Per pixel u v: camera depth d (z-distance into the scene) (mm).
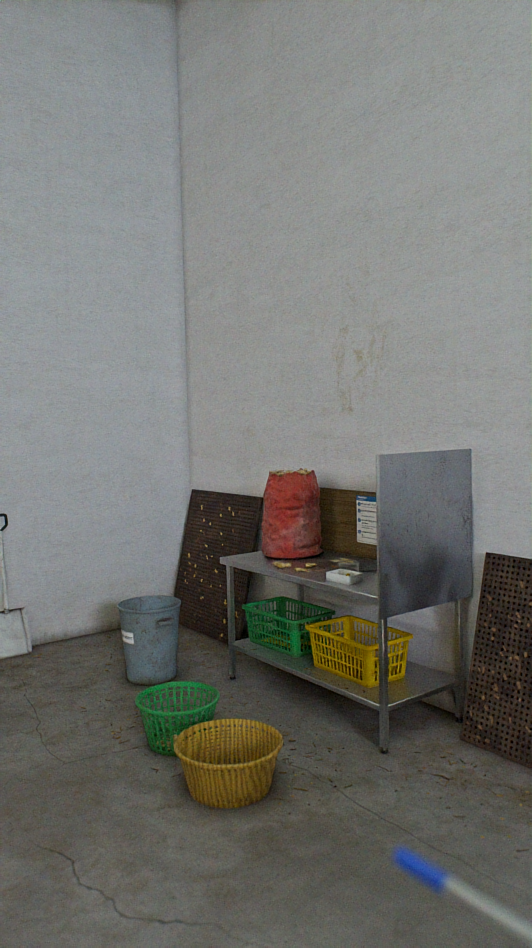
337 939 2323
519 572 3625
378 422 4417
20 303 5365
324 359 4782
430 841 2848
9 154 5276
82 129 5594
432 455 3667
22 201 5344
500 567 3716
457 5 3781
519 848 2787
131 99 5825
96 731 3946
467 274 3829
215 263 5764
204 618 5723
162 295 6060
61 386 5575
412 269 4130
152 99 5935
